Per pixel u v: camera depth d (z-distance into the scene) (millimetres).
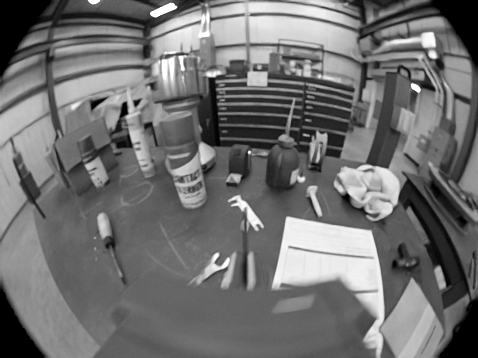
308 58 3441
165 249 241
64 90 2123
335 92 1276
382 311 105
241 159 389
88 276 153
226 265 216
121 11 2186
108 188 397
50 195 347
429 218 263
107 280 163
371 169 368
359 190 293
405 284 120
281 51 5340
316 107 1444
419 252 154
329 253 223
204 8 3753
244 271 104
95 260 187
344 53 4447
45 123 1701
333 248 230
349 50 4226
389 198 250
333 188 376
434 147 1333
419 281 104
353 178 325
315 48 4701
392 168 2190
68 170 297
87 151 303
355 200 287
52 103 1656
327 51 4608
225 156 543
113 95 2214
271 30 4704
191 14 4391
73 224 248
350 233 251
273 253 238
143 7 2807
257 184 401
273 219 301
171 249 242
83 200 339
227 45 5449
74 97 2767
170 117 232
